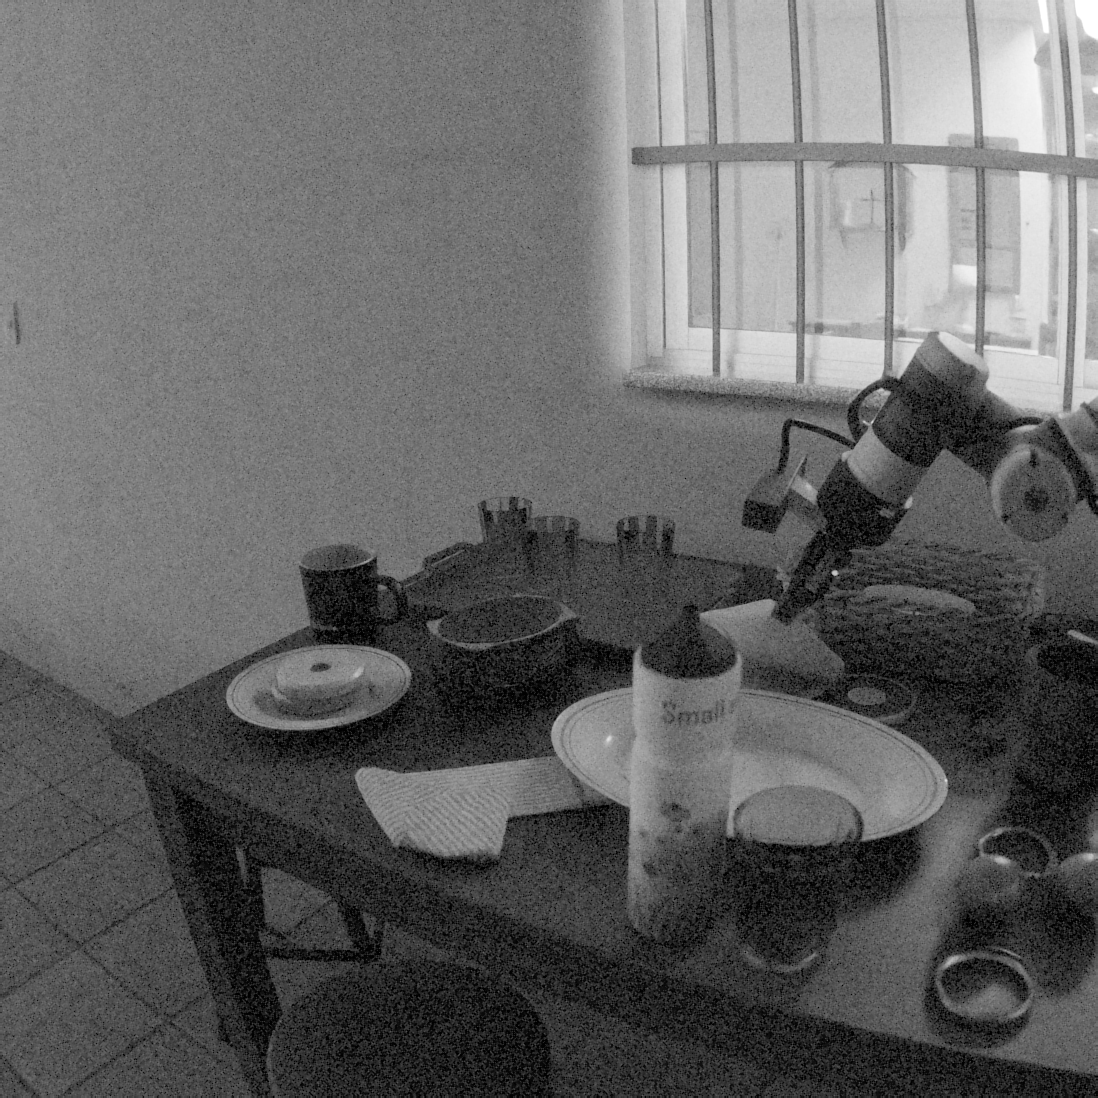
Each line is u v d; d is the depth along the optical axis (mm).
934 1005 486
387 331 1498
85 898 1634
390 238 1443
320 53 1409
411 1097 760
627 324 1277
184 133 1635
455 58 1284
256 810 723
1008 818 666
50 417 2186
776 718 808
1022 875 541
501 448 1446
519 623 902
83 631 2385
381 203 1432
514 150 1283
